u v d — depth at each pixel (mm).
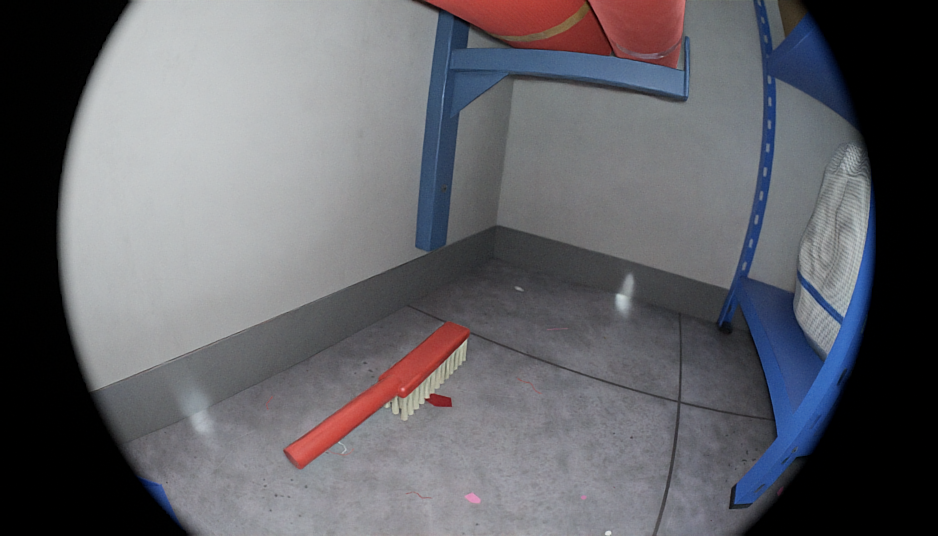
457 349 424
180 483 143
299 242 365
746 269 520
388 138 450
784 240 463
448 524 210
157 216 202
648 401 374
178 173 214
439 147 504
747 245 491
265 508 175
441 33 455
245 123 266
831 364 117
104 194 141
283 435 271
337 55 334
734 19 410
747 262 517
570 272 748
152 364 200
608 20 254
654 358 471
